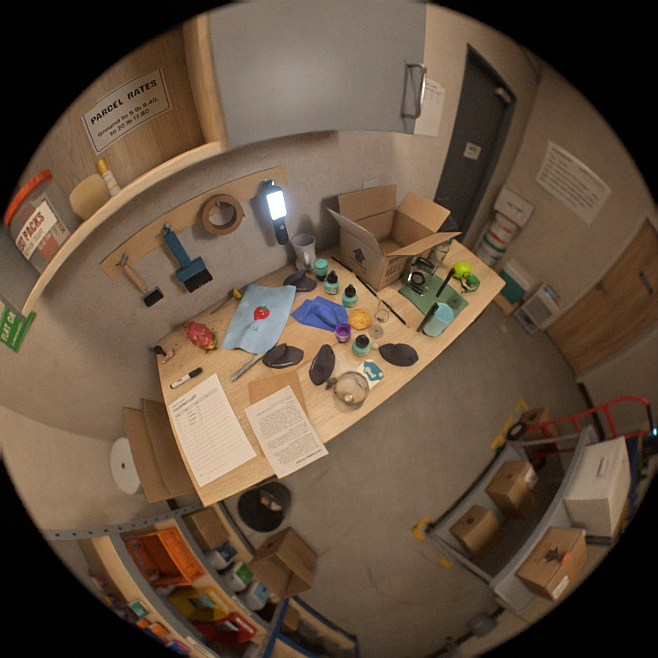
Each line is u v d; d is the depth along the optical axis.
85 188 0.081
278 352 0.505
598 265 0.665
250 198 0.453
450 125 0.489
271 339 0.584
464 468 1.084
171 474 0.582
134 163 0.183
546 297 1.254
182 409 0.486
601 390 0.876
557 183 0.670
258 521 0.799
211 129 0.164
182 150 0.241
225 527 0.818
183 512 0.603
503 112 0.451
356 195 0.567
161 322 0.568
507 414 1.241
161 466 0.560
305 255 0.647
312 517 0.983
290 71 0.102
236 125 0.148
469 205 1.313
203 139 0.250
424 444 1.204
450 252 0.819
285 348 0.508
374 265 0.605
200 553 0.463
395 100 0.189
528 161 0.794
